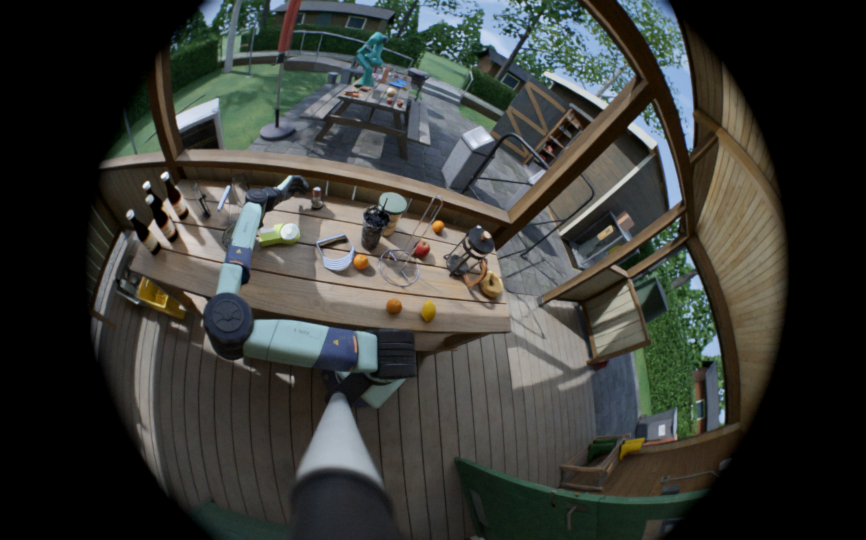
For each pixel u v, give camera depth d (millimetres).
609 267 1596
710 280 873
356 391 556
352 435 130
